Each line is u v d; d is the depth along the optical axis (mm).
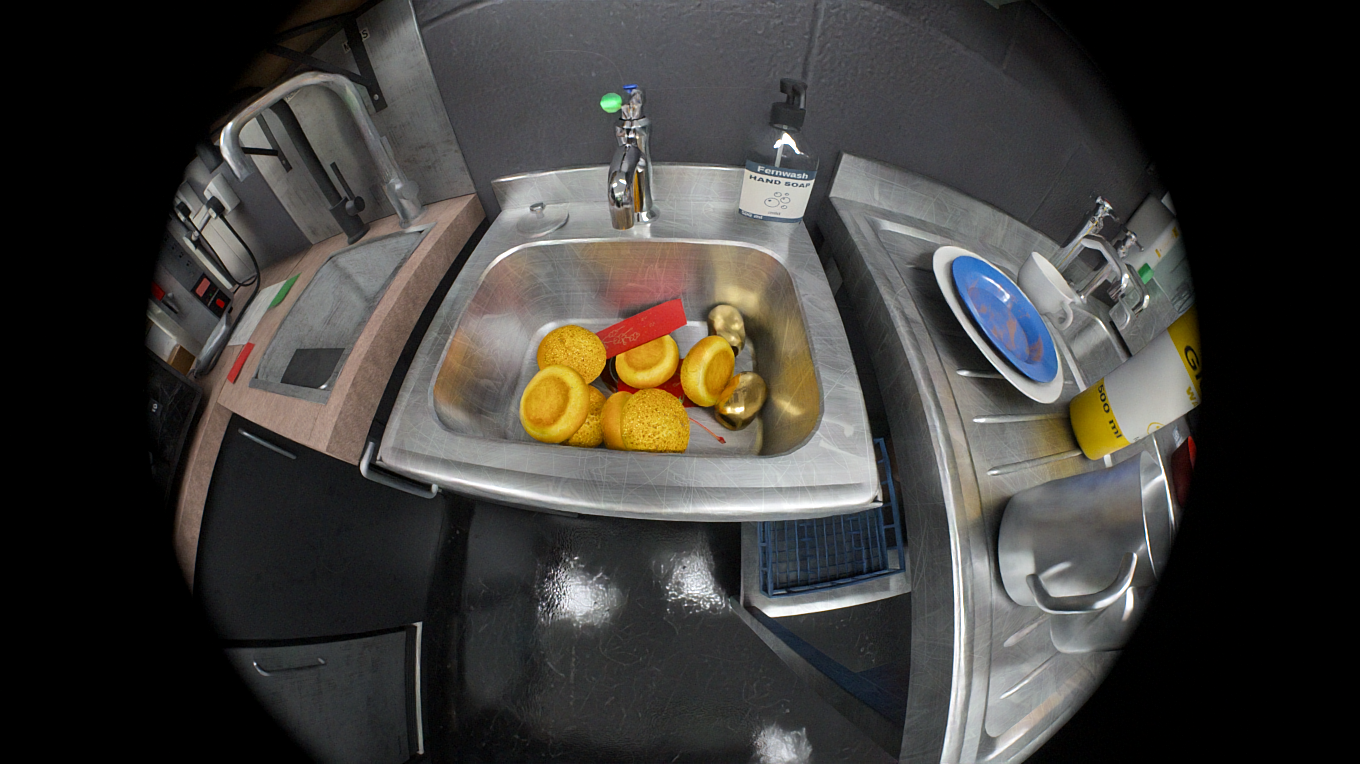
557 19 166
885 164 267
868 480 182
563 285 360
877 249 267
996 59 113
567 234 315
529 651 710
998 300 238
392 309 231
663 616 798
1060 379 171
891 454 829
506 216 344
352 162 241
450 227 300
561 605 803
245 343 219
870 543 710
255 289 288
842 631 737
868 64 182
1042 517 99
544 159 308
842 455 193
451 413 237
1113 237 187
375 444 243
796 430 243
